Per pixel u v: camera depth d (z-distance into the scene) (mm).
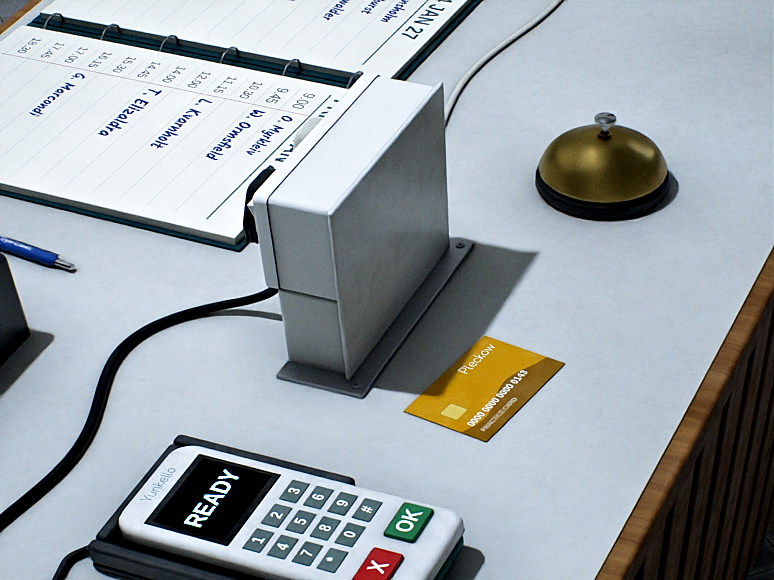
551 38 1379
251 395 1087
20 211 1236
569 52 1363
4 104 1320
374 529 954
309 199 987
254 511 967
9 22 1431
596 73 1340
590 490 1017
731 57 1351
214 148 1266
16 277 1181
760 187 1226
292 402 1081
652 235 1190
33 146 1277
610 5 1414
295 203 985
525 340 1116
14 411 1083
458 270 1170
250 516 964
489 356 1104
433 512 961
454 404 1073
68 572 983
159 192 1229
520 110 1306
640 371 1091
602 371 1092
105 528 976
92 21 1407
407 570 931
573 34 1382
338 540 948
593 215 1200
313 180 1000
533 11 1410
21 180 1246
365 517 960
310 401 1081
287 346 1093
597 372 1091
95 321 1144
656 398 1072
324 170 1007
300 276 1031
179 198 1223
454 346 1114
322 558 940
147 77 1340
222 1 1422
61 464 1039
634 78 1333
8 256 1198
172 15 1408
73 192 1233
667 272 1161
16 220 1228
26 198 1243
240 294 1159
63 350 1124
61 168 1255
